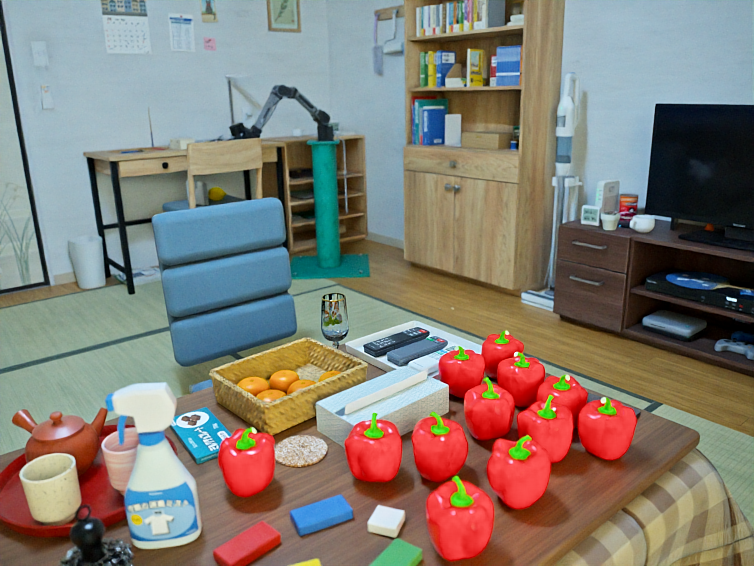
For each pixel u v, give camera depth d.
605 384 2.109
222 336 2.041
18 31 3.009
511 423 1.022
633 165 2.670
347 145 4.197
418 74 3.307
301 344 1.308
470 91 3.286
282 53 3.974
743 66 2.244
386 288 3.206
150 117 3.528
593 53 2.703
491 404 0.992
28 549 0.794
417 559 0.759
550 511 0.852
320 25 4.106
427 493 0.900
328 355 1.269
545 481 0.837
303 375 1.275
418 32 3.215
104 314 2.907
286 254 2.167
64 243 3.377
